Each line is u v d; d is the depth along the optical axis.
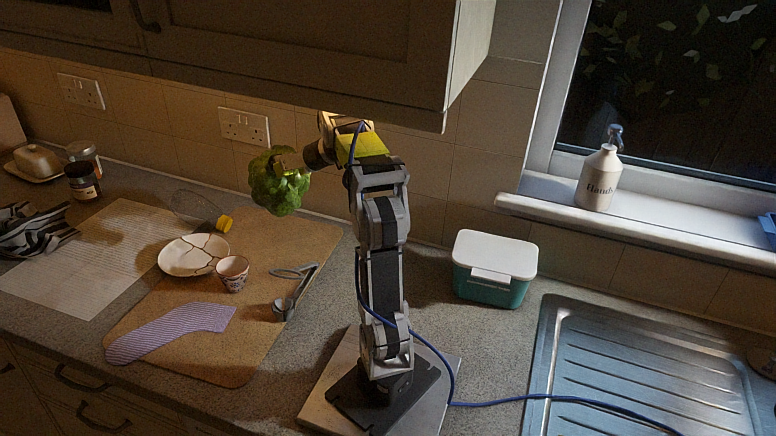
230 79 0.832
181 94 1.304
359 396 0.863
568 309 1.092
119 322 1.007
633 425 0.873
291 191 1.025
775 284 0.999
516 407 0.888
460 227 1.205
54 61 1.411
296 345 0.982
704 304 1.078
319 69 0.761
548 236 1.129
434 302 1.096
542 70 0.944
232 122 1.279
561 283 1.165
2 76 1.528
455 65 0.716
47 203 1.345
